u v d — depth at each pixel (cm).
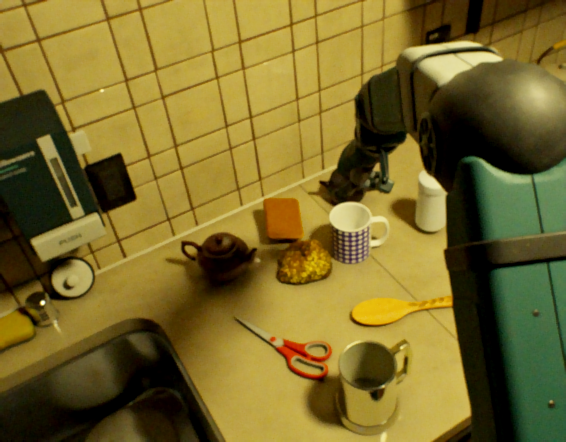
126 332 115.1
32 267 113.5
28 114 88.7
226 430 94.4
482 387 35.5
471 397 38.0
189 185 121.7
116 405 124.8
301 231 122.1
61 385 113.3
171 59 103.3
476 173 34.5
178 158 116.5
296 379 100.2
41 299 109.7
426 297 110.7
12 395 108.3
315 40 117.1
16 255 109.8
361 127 75.6
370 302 109.4
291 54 116.0
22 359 107.8
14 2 85.3
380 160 78.4
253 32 108.7
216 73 109.9
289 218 123.7
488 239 34.0
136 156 111.0
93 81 98.3
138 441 119.6
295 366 100.8
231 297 114.5
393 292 112.2
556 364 33.1
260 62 113.4
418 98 43.9
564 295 33.5
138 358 120.3
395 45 129.2
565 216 34.0
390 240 122.2
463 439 100.5
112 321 112.5
